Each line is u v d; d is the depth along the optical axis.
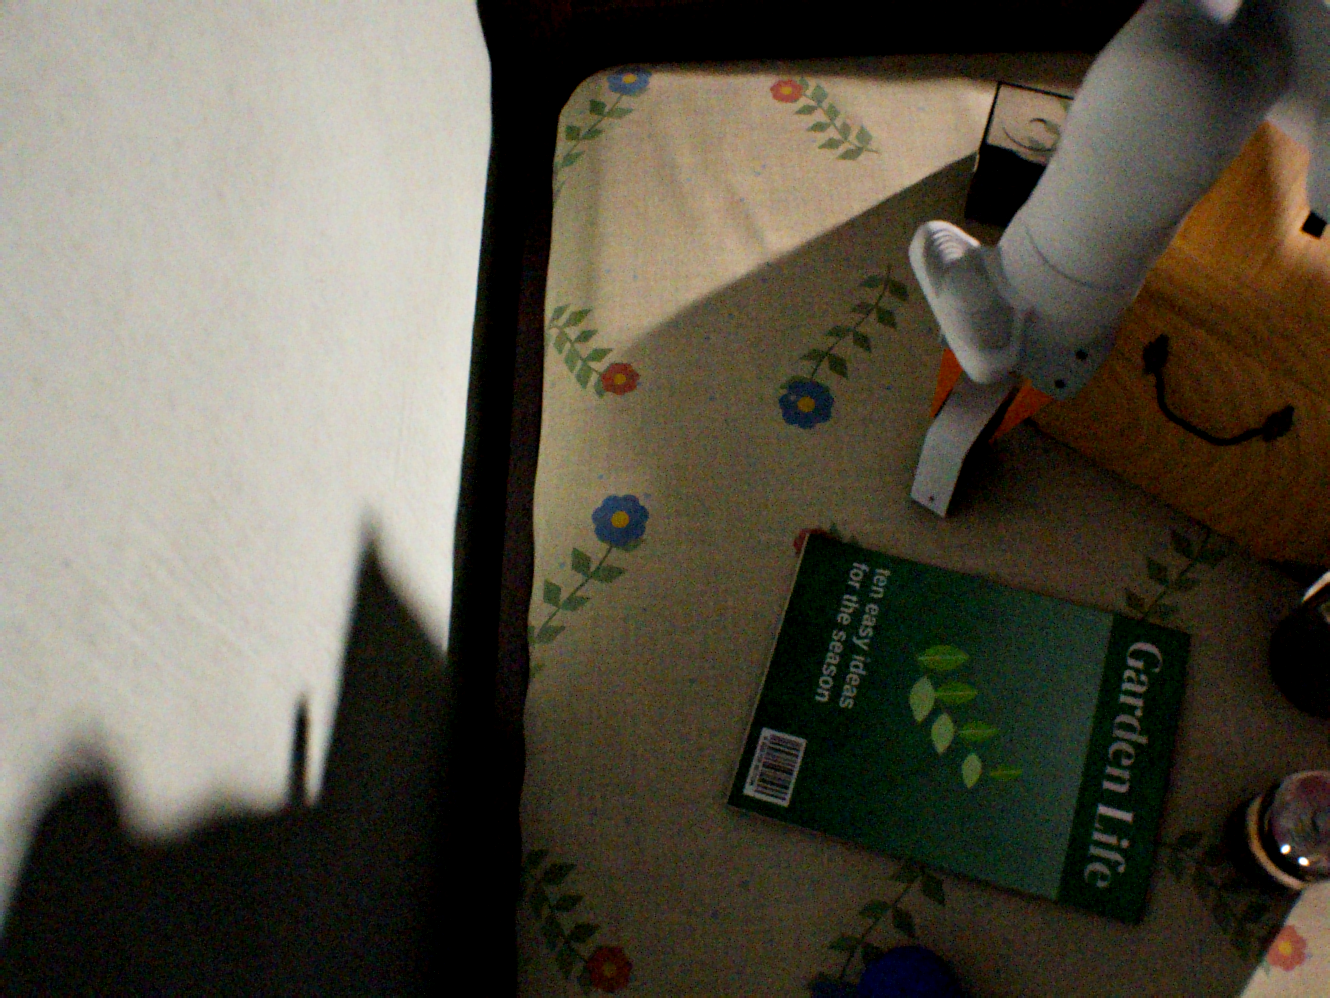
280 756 0.553
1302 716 0.788
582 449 0.917
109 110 0.406
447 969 0.843
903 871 0.768
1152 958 0.732
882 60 1.069
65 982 0.359
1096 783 0.776
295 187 0.591
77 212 0.385
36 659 0.356
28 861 0.345
